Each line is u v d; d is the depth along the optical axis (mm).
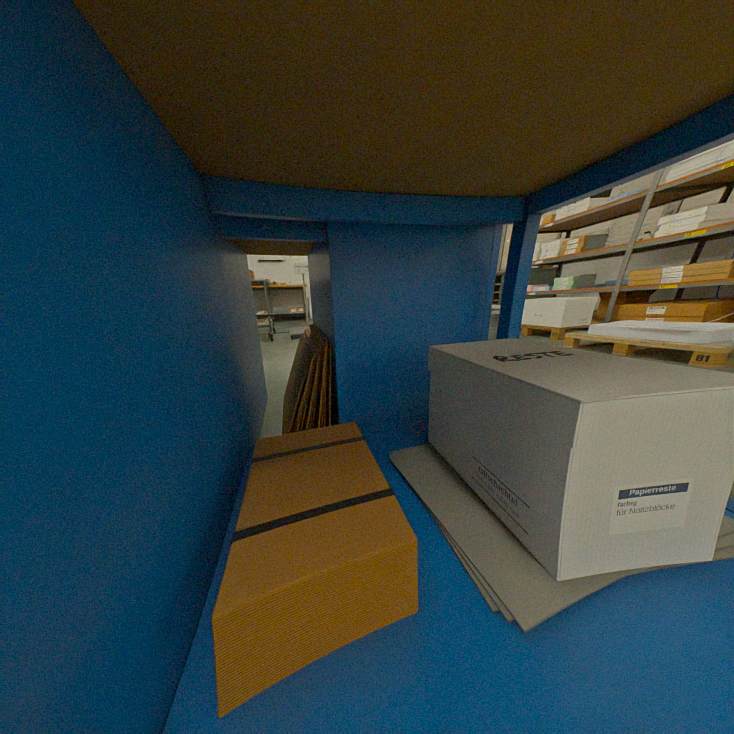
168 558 263
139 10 264
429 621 313
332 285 733
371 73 306
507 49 300
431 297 831
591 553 348
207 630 320
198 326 381
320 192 572
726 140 474
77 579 174
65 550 166
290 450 460
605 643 311
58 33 233
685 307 2520
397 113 364
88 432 179
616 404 290
